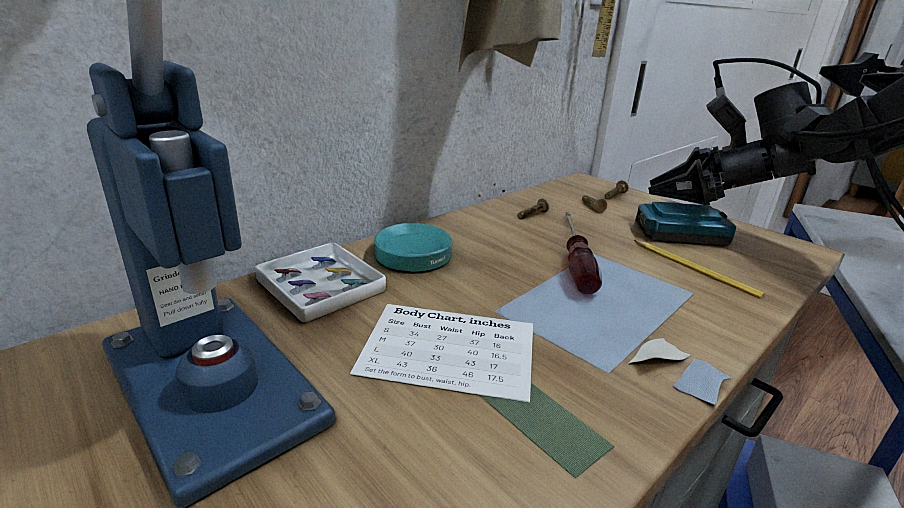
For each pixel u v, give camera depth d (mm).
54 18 392
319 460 337
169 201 279
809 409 1610
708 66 1325
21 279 438
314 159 594
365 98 612
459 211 753
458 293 540
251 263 585
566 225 724
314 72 556
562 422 378
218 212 301
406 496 316
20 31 382
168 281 373
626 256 641
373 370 419
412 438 358
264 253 593
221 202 298
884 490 962
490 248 644
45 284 451
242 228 562
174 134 288
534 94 832
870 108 570
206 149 285
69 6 396
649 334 487
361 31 577
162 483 316
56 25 395
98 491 308
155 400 358
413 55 638
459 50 688
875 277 703
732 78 1471
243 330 437
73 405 371
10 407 366
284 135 558
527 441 360
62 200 438
